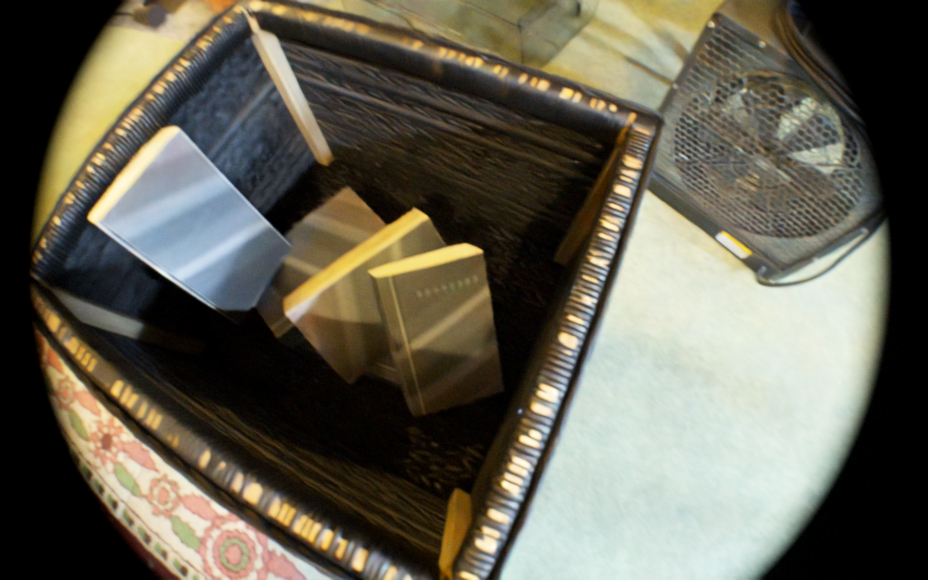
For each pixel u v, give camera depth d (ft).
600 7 2.567
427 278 1.200
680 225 1.908
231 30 1.114
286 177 1.783
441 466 1.431
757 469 1.472
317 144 1.802
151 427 0.665
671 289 1.782
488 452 1.448
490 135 1.292
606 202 0.838
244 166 1.510
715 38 1.218
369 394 1.531
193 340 1.530
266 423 1.210
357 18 1.084
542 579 1.353
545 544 1.402
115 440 1.507
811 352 1.651
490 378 1.396
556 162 1.262
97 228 1.019
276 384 1.546
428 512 1.159
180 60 1.047
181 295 1.450
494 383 1.409
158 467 1.475
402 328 1.250
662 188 1.887
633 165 0.872
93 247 1.028
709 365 1.646
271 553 1.366
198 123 1.224
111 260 1.102
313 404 1.518
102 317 1.073
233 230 1.211
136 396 0.687
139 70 2.441
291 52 1.354
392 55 1.071
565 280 1.490
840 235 1.305
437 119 1.344
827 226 1.389
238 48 1.238
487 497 0.633
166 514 1.402
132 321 1.197
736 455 1.499
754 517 1.397
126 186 0.890
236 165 1.466
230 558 1.351
